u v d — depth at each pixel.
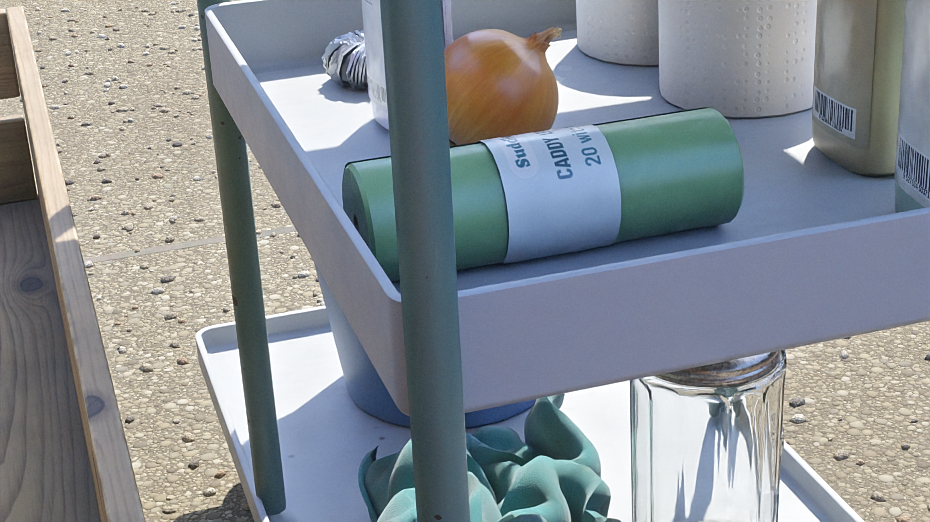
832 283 0.732
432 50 0.603
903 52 0.818
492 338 0.689
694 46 1.007
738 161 0.824
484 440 1.313
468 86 0.922
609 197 0.805
